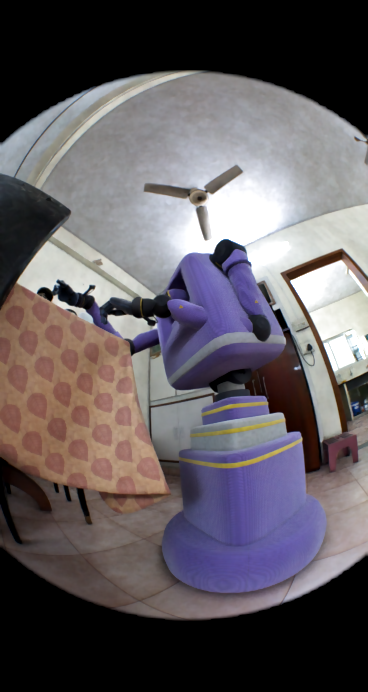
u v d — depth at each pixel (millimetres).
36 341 228
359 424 1531
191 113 557
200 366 505
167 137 893
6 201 98
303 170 1078
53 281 1596
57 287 478
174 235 2220
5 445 122
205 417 555
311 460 889
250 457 318
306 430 1023
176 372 608
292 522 222
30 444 162
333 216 1510
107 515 544
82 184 1232
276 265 1935
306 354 1396
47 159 542
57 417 228
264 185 1466
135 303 464
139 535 401
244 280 503
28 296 227
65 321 294
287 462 347
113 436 271
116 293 2520
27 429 167
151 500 246
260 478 296
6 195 90
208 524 287
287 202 1634
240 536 208
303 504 291
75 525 342
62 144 466
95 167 1074
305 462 911
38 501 351
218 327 437
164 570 177
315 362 1315
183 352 564
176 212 1893
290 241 1908
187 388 657
